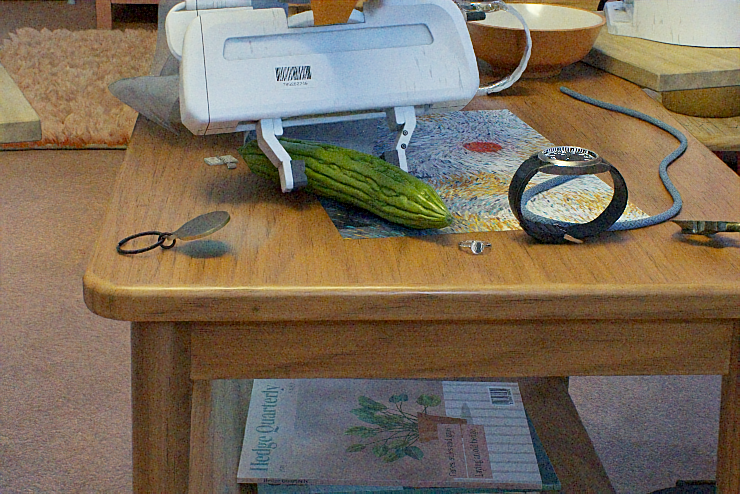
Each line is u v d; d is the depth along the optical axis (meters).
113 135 2.852
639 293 0.778
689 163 1.016
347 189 0.874
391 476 1.220
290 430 1.298
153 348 0.800
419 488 1.213
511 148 1.040
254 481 1.213
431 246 0.830
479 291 0.771
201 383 1.414
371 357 0.825
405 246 0.829
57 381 1.811
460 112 1.141
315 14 0.873
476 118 1.123
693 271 0.801
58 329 1.971
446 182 0.953
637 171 0.992
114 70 3.395
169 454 0.824
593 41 1.265
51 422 1.701
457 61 0.910
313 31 0.892
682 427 1.733
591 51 1.321
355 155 0.881
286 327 0.814
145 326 0.797
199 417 1.342
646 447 1.680
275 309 0.764
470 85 0.909
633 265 0.808
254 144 0.927
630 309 0.781
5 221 2.409
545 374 0.838
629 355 0.838
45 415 1.718
